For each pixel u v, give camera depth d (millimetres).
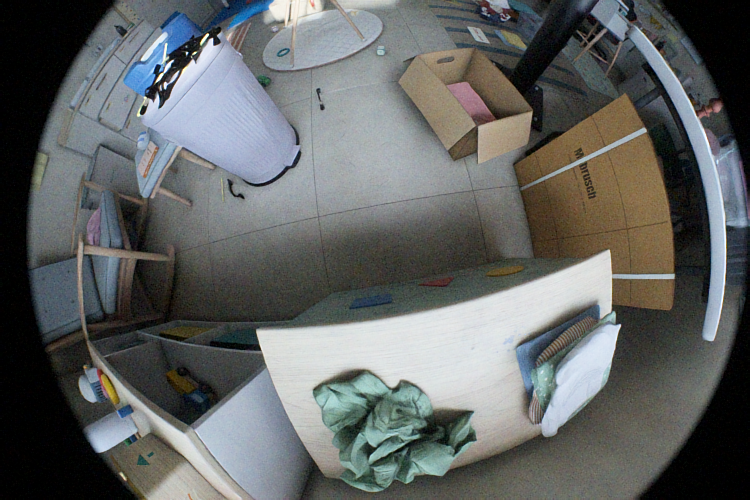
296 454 249
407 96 784
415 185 750
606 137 303
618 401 173
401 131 769
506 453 238
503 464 209
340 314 367
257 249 735
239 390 215
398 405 229
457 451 177
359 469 153
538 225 676
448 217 740
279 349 251
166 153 454
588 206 431
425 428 234
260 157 591
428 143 764
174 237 743
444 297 362
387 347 252
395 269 727
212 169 756
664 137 366
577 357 173
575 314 251
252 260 732
